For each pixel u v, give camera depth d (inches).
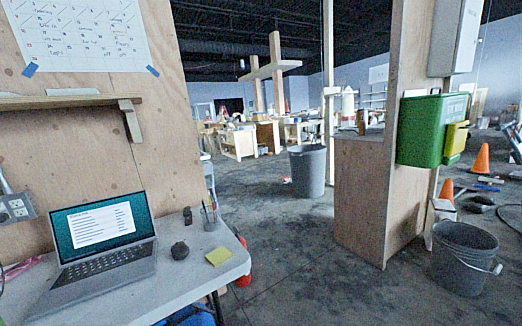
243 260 27.74
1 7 27.28
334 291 53.58
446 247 48.32
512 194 92.12
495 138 195.56
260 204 108.09
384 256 57.10
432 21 49.58
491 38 261.53
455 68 48.17
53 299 23.75
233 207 107.85
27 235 32.84
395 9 41.15
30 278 28.53
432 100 41.86
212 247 31.17
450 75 56.74
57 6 29.87
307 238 76.24
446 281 50.43
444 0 47.08
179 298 23.12
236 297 54.77
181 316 40.85
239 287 57.85
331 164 120.49
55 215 29.30
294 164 105.90
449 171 126.27
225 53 309.08
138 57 36.05
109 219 31.78
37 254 33.92
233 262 27.56
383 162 50.68
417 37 47.36
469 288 47.85
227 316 49.89
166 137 40.92
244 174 163.80
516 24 242.65
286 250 70.96
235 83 527.82
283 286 56.69
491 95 272.78
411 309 47.07
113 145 36.58
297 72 530.28
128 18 34.34
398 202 58.64
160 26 36.94
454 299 48.32
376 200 54.80
